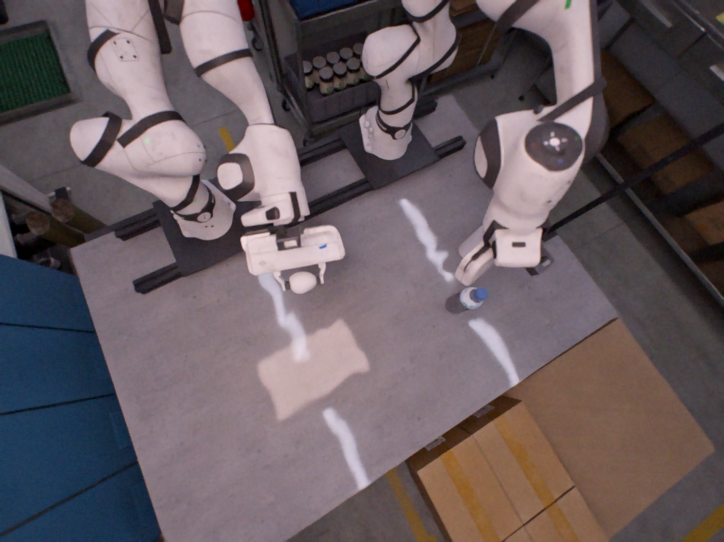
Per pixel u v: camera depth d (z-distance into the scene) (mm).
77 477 918
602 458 1159
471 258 502
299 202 537
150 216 930
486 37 1946
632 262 1933
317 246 574
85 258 914
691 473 1591
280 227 492
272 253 566
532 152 349
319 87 1909
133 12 510
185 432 798
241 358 861
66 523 831
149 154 564
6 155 1857
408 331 915
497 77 2321
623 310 1833
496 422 1028
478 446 1004
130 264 918
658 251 1969
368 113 1008
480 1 402
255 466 787
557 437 1171
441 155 1080
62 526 818
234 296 911
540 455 1008
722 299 1697
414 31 680
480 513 947
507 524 944
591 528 956
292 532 751
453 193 1068
